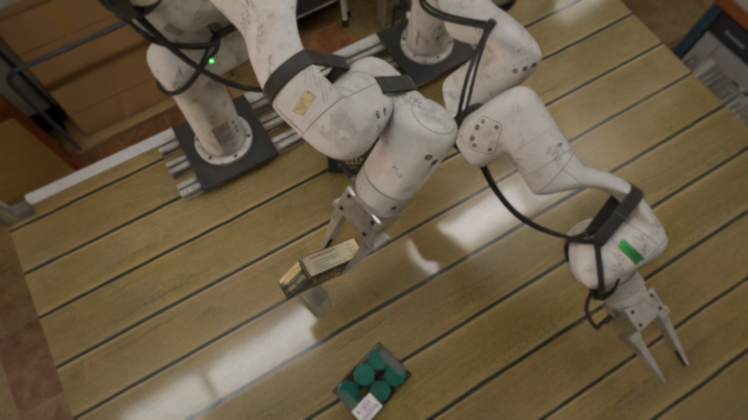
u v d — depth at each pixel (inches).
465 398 36.44
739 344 37.95
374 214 24.30
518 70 30.81
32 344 70.09
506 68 30.87
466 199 42.36
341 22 91.81
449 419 35.90
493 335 38.13
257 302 39.01
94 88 76.37
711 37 52.35
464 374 37.06
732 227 41.50
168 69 31.25
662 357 37.57
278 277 39.77
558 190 28.85
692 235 41.22
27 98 67.62
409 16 46.33
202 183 41.25
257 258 40.35
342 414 36.00
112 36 72.22
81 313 38.64
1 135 66.36
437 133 20.53
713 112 45.70
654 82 46.91
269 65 19.05
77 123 79.01
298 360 37.39
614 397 36.50
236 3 19.47
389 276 39.83
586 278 29.01
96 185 42.72
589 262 28.86
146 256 40.38
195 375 36.97
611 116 45.50
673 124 45.20
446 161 43.71
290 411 36.07
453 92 33.09
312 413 36.02
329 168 42.35
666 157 43.94
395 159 21.56
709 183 43.01
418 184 22.67
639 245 28.08
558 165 28.37
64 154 75.26
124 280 39.63
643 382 36.90
